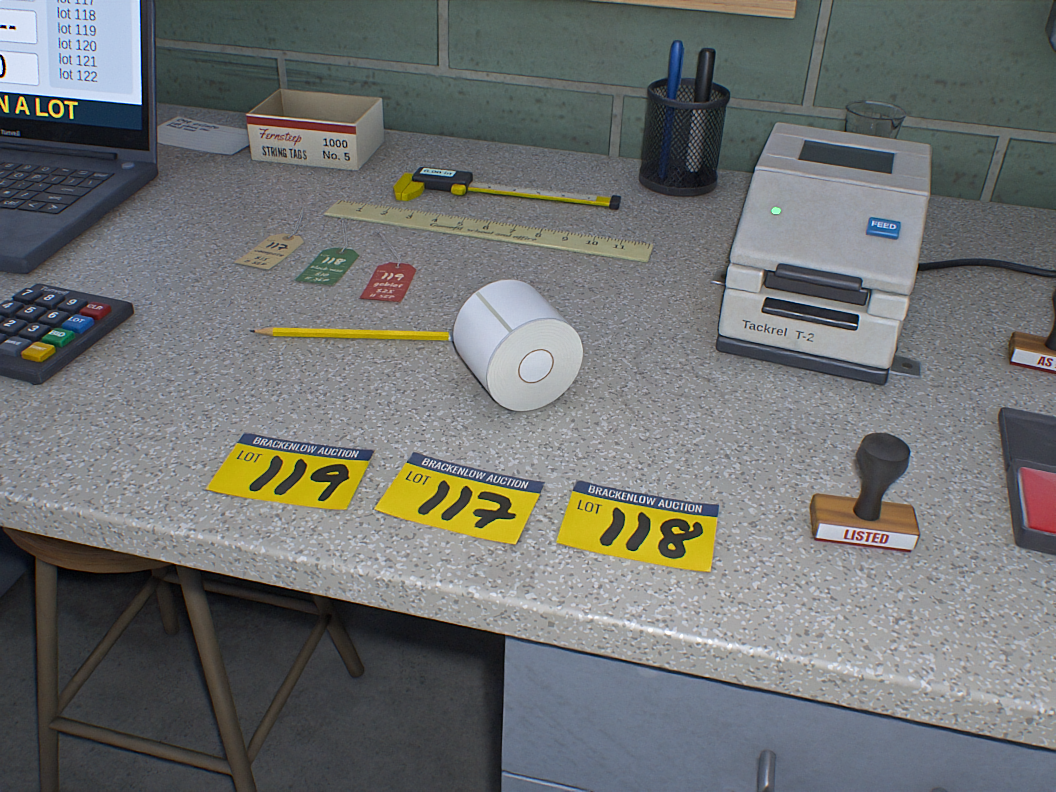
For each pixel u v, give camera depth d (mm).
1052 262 908
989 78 989
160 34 1182
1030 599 551
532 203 980
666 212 973
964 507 615
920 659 513
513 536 578
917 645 521
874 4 978
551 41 1075
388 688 1404
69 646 1447
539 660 597
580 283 844
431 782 1282
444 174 998
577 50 1074
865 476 561
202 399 686
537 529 587
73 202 908
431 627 1500
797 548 580
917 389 725
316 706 1374
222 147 1078
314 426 664
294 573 570
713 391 714
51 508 592
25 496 597
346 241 893
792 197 727
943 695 500
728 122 1077
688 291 839
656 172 1051
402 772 1292
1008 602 549
